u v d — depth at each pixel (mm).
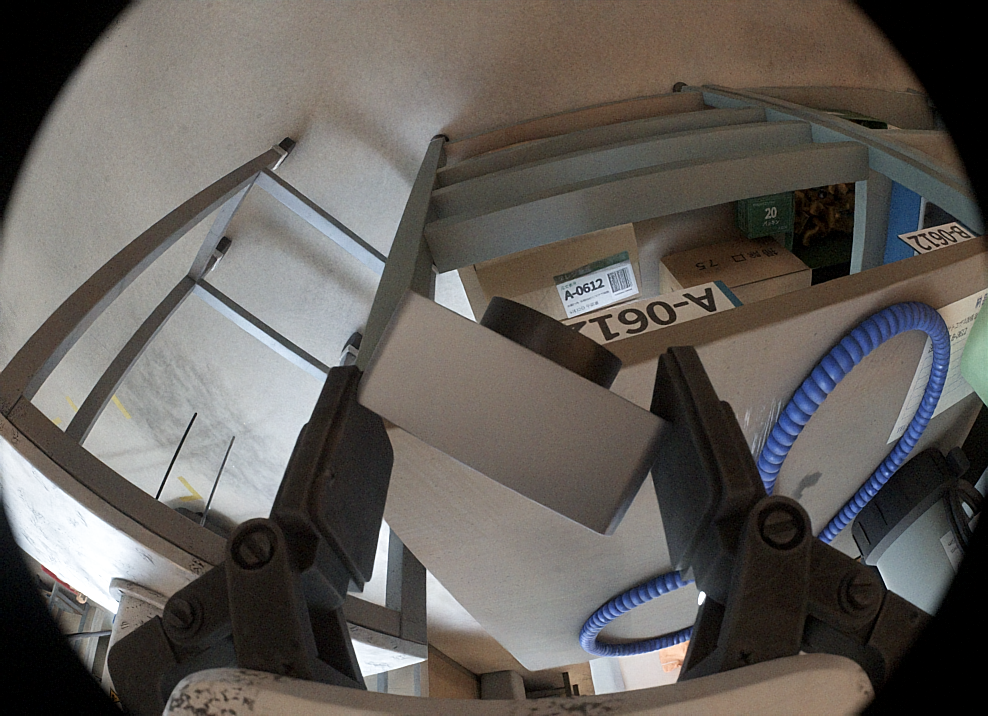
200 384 1200
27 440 187
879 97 696
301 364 945
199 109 755
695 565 74
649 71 808
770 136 460
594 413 84
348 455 85
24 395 204
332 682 53
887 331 169
